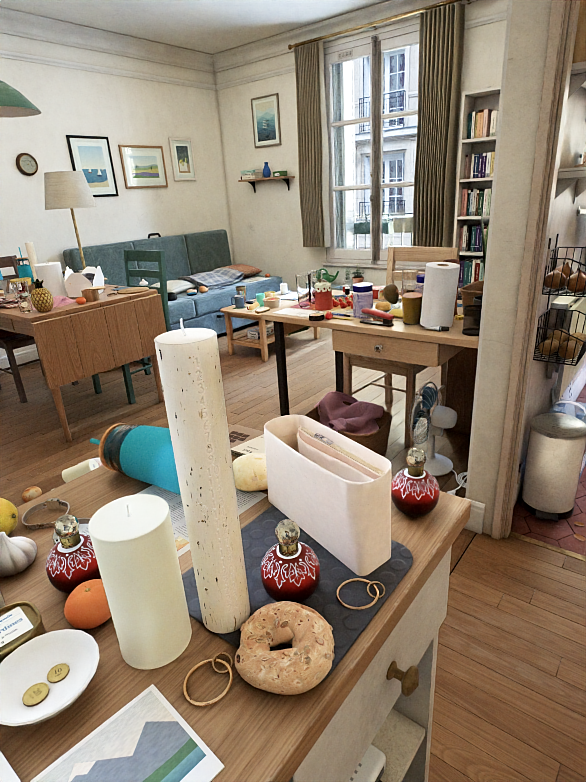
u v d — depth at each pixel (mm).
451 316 1891
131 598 431
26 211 4047
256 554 598
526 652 1410
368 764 752
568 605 1556
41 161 4065
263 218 5502
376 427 2521
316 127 4566
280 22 4229
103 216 4577
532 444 1920
